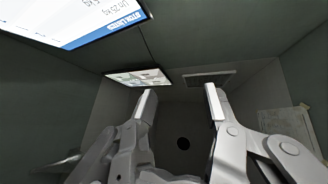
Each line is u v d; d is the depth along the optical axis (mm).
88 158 58
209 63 534
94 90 824
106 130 68
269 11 262
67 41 249
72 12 167
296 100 354
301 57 337
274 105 456
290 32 316
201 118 1805
